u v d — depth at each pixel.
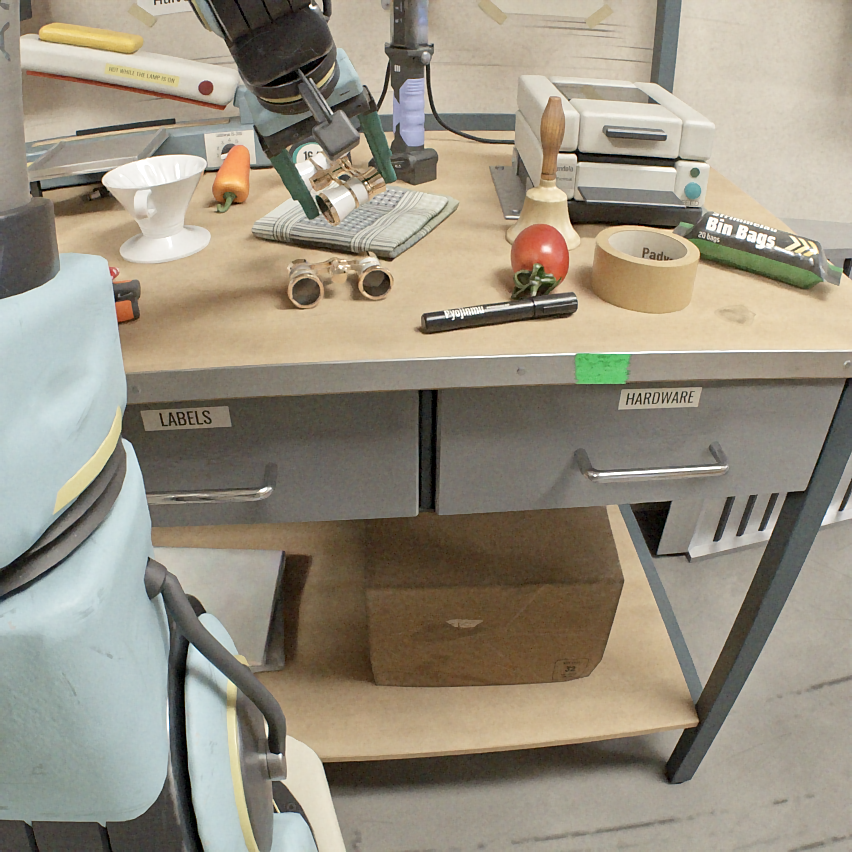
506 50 1.131
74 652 0.147
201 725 0.200
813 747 1.242
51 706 0.151
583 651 1.110
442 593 1.017
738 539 1.676
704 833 1.127
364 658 1.200
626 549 1.396
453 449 0.694
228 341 0.626
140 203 0.699
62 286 0.152
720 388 0.675
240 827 0.205
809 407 0.697
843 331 0.657
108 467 0.168
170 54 1.086
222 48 1.091
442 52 1.128
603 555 1.048
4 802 0.170
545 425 0.685
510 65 1.147
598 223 0.853
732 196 0.966
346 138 0.457
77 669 0.149
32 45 0.874
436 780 1.234
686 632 1.486
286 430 0.666
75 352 0.158
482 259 0.761
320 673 1.175
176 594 0.192
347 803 1.197
